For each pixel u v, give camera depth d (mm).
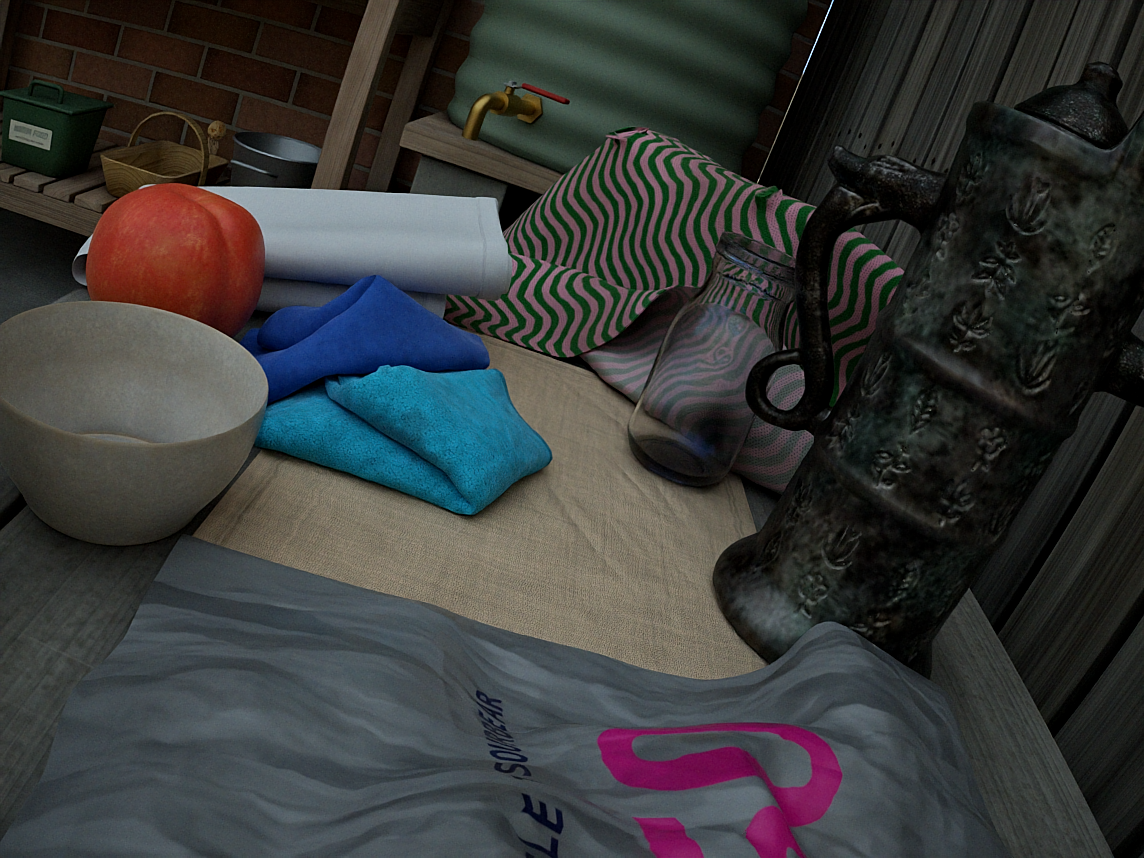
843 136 1332
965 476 292
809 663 286
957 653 395
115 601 235
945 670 376
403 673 220
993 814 290
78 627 219
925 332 294
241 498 303
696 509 430
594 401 507
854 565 315
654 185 565
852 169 322
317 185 1386
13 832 131
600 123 1232
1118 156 242
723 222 523
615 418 496
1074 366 274
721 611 354
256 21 1715
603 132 1235
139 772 148
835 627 305
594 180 606
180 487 242
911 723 263
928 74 1042
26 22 1688
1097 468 536
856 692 261
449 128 1319
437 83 1776
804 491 336
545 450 397
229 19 1711
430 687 222
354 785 171
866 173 318
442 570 311
